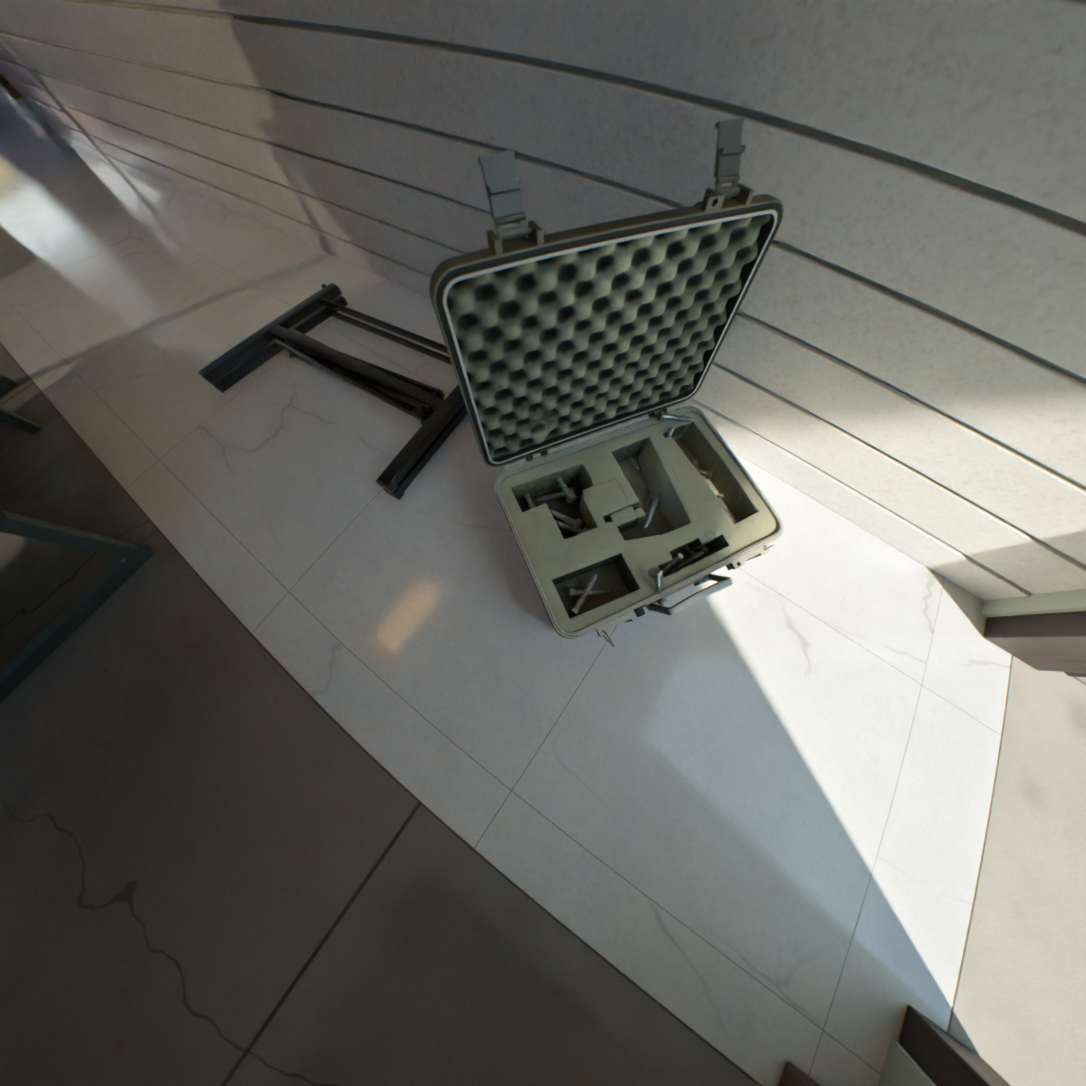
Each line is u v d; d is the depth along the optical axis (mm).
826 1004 407
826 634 600
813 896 454
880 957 425
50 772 499
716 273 409
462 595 626
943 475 499
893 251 346
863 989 412
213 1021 394
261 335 807
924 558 636
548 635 601
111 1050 378
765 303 472
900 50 246
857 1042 391
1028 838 474
